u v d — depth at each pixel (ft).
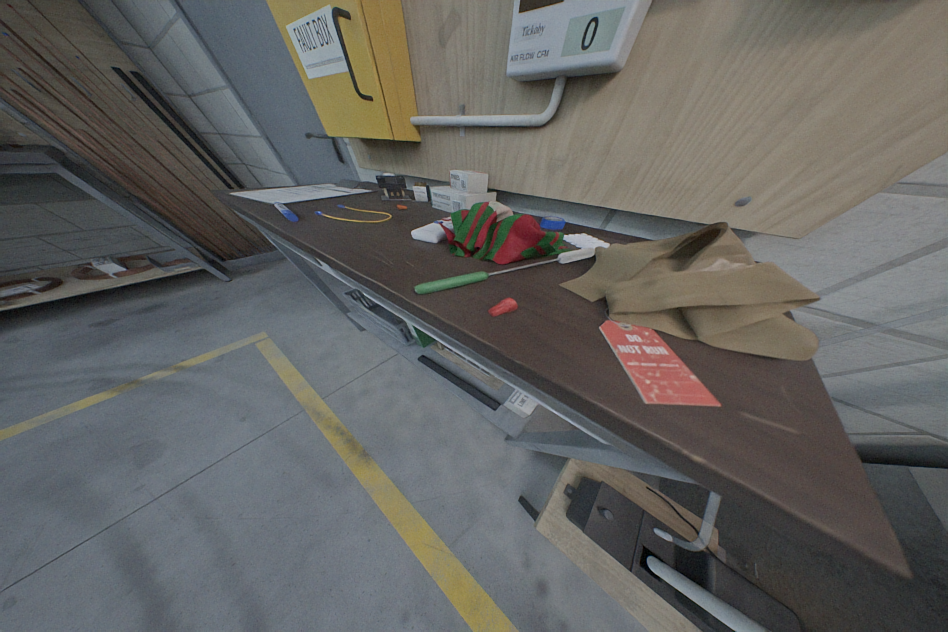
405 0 1.088
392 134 1.578
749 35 0.660
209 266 4.704
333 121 1.674
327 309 4.471
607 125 0.980
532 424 2.798
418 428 2.694
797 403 0.438
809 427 0.399
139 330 3.772
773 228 0.907
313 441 2.525
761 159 0.805
